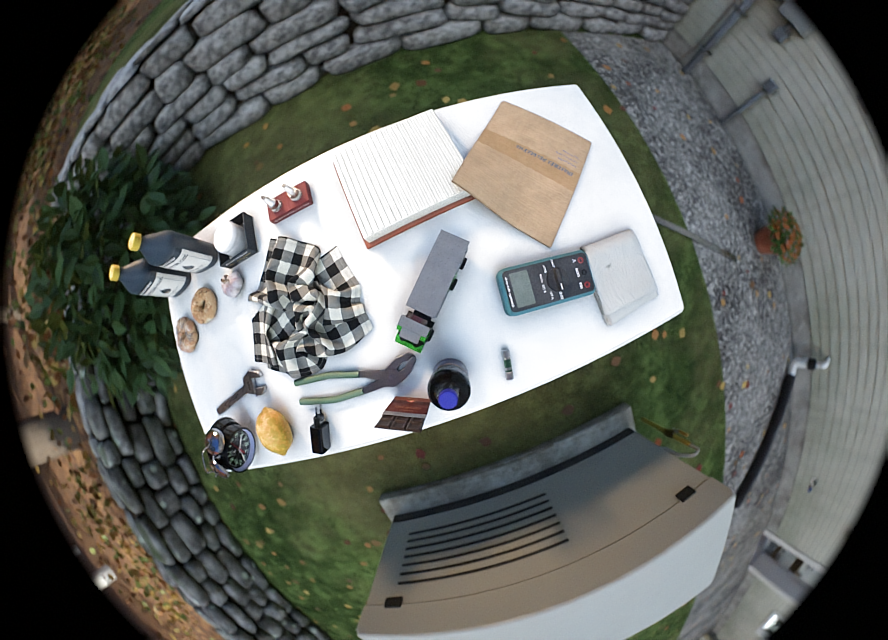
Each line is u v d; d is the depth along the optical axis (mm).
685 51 1179
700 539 417
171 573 488
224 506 1203
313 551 1198
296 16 730
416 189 474
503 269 479
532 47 1312
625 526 606
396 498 1145
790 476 1036
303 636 931
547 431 1233
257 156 1283
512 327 509
